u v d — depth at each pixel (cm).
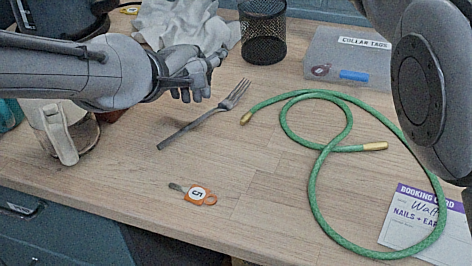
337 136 64.1
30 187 64.5
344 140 65.8
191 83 48.9
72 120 61.1
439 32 18.6
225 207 58.7
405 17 21.6
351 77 70.7
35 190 64.6
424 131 20.5
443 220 53.8
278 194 59.6
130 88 47.4
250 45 84.4
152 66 53.3
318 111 70.6
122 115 73.1
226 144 66.8
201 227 56.8
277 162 63.6
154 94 54.6
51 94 39.1
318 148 64.2
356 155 63.6
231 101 73.0
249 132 68.3
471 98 17.4
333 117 69.4
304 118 69.7
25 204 76.8
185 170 63.7
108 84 44.3
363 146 63.3
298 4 89.6
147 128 70.5
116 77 45.1
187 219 57.8
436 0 19.1
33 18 82.7
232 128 69.2
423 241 52.0
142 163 65.3
